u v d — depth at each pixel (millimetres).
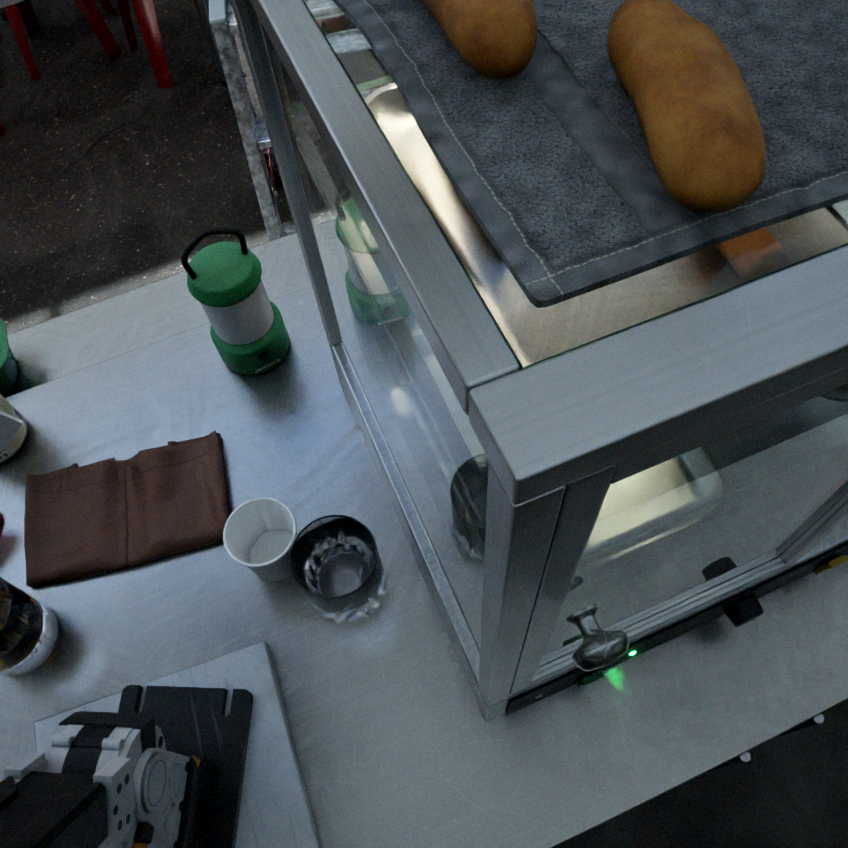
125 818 481
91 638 747
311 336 919
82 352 974
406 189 276
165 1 2854
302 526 794
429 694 701
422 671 712
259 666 706
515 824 641
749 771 1399
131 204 2281
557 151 276
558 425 223
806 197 258
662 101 250
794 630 708
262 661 709
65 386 905
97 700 699
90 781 468
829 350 230
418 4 330
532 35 279
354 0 335
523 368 235
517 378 232
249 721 679
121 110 2522
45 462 853
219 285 768
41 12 2887
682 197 242
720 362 230
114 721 530
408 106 299
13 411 844
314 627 739
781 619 714
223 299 773
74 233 2235
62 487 826
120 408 884
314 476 823
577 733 675
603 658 397
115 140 2443
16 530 812
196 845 597
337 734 688
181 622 750
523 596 332
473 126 286
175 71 2613
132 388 897
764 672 690
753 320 237
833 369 244
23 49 2567
